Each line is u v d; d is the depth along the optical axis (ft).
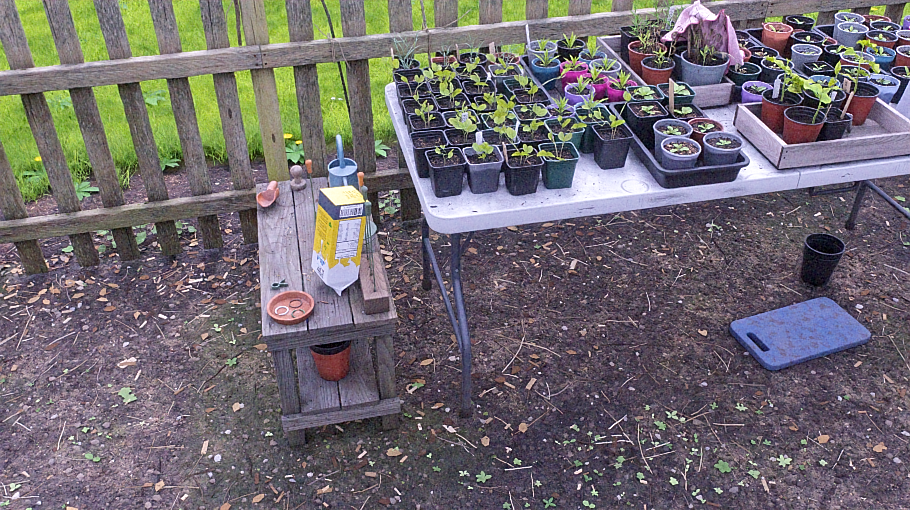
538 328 8.658
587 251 9.789
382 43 8.707
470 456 7.268
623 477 7.065
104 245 9.778
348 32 8.678
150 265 9.599
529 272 9.464
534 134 6.596
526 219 6.156
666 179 6.235
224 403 7.812
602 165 6.521
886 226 10.203
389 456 7.265
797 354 8.190
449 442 7.401
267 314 6.584
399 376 8.088
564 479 7.059
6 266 9.593
